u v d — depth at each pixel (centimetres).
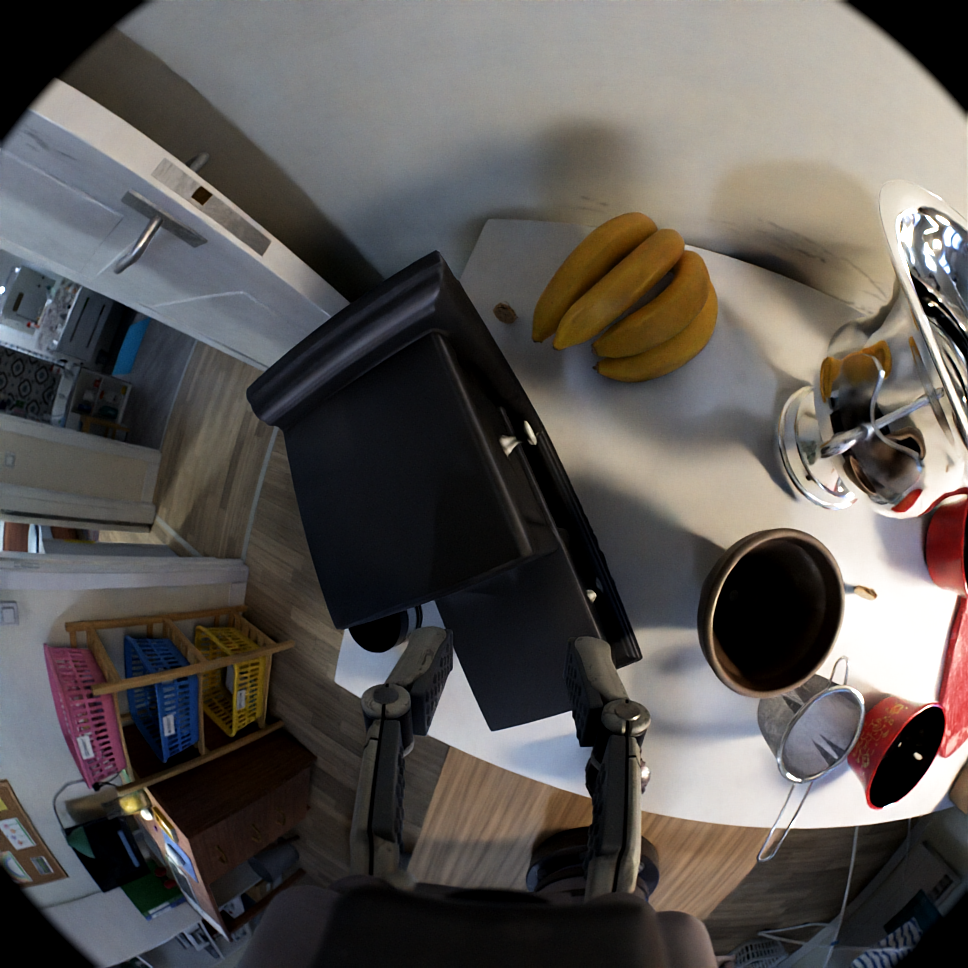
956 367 10.3
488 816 44.3
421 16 11.0
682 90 14.2
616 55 13.0
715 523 29.2
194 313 59.9
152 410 190.2
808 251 24.2
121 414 211.5
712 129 16.9
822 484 23.6
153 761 73.2
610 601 29.3
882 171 9.2
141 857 55.2
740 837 33.2
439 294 12.5
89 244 24.4
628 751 6.3
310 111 22.4
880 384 12.1
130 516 156.4
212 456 157.7
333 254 56.5
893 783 14.6
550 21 10.9
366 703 7.4
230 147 26.0
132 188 15.1
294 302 44.6
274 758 112.3
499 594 22.1
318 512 14.8
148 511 169.2
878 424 13.1
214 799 76.0
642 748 28.6
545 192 33.2
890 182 5.6
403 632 31.8
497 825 43.7
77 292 184.5
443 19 11.4
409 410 13.9
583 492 32.7
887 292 20.9
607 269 26.8
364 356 13.8
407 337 13.9
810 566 20.1
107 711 53.8
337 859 119.2
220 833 67.7
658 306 25.4
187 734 86.5
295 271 38.5
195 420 167.2
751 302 29.4
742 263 29.8
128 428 200.9
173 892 57.2
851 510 25.2
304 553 133.4
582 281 27.0
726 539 28.8
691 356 28.7
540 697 20.7
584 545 30.4
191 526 158.9
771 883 67.0
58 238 19.1
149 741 75.4
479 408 17.0
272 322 57.0
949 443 7.5
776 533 19.2
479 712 33.1
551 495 31.4
